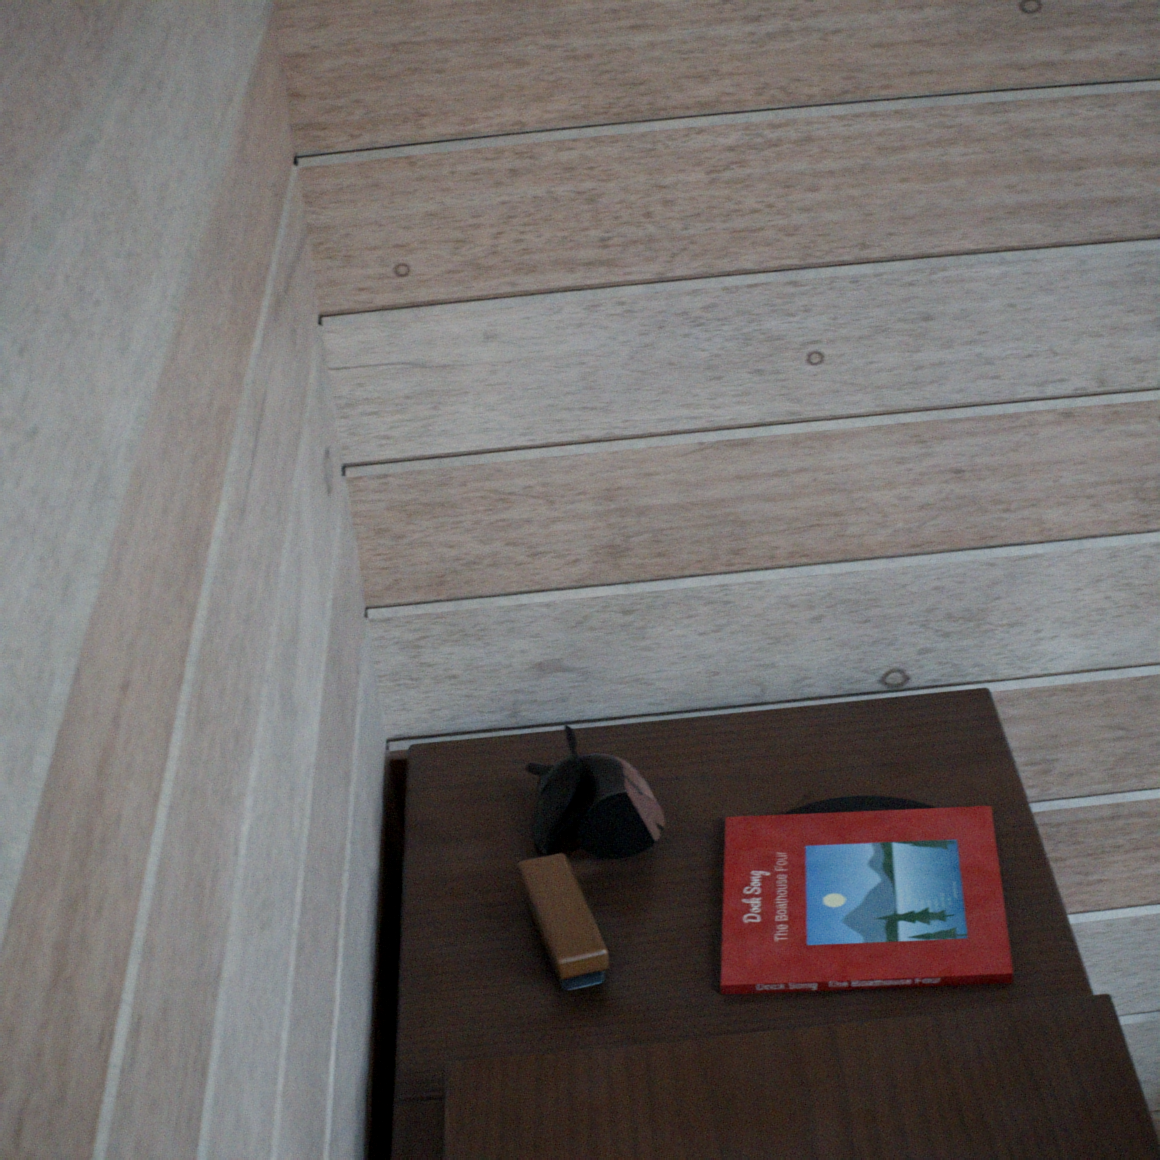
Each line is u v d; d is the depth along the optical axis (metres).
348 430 1.690
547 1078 1.380
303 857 1.300
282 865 1.214
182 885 0.939
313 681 1.416
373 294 1.638
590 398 1.683
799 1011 1.461
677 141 1.589
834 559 1.756
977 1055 1.359
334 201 1.602
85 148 0.894
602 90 1.569
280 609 1.305
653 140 1.588
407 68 1.557
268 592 1.265
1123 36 1.559
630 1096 1.359
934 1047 1.369
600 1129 1.337
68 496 0.805
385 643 1.779
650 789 1.690
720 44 1.556
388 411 1.683
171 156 1.079
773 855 1.593
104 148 0.920
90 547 0.833
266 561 1.269
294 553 1.388
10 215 0.754
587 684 1.803
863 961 1.485
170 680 0.960
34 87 0.802
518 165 1.594
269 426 1.332
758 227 1.622
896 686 1.813
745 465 1.714
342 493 1.685
